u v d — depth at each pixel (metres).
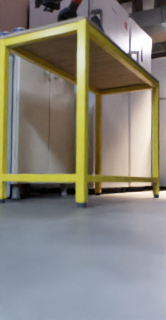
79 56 1.490
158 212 1.263
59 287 0.368
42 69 2.226
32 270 0.436
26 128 2.074
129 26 3.480
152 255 0.532
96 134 2.629
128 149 3.407
